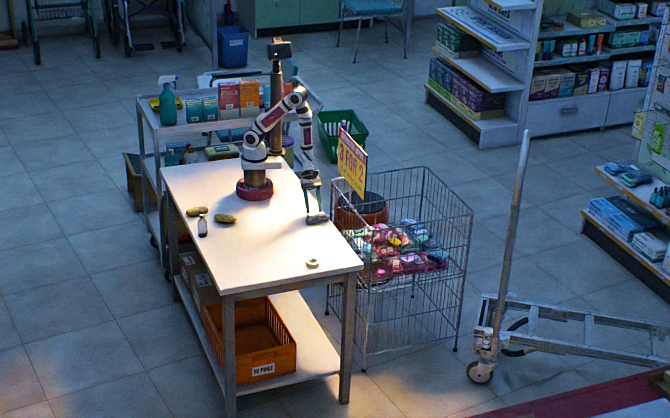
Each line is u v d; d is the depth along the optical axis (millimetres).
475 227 5554
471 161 6343
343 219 4839
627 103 6813
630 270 5170
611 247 5300
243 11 8596
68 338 4464
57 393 4117
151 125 4449
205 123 4496
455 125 6837
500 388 4264
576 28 6468
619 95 6746
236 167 4455
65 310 4661
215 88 4906
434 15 9149
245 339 4213
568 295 4955
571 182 6124
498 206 5795
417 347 4508
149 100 4729
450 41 6772
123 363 4316
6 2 7966
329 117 6445
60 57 7785
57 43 8082
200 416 4023
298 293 4576
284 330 4064
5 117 6679
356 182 4007
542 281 5065
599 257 5308
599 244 5403
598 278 5113
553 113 6597
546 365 4425
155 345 4443
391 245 4377
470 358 4449
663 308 4883
